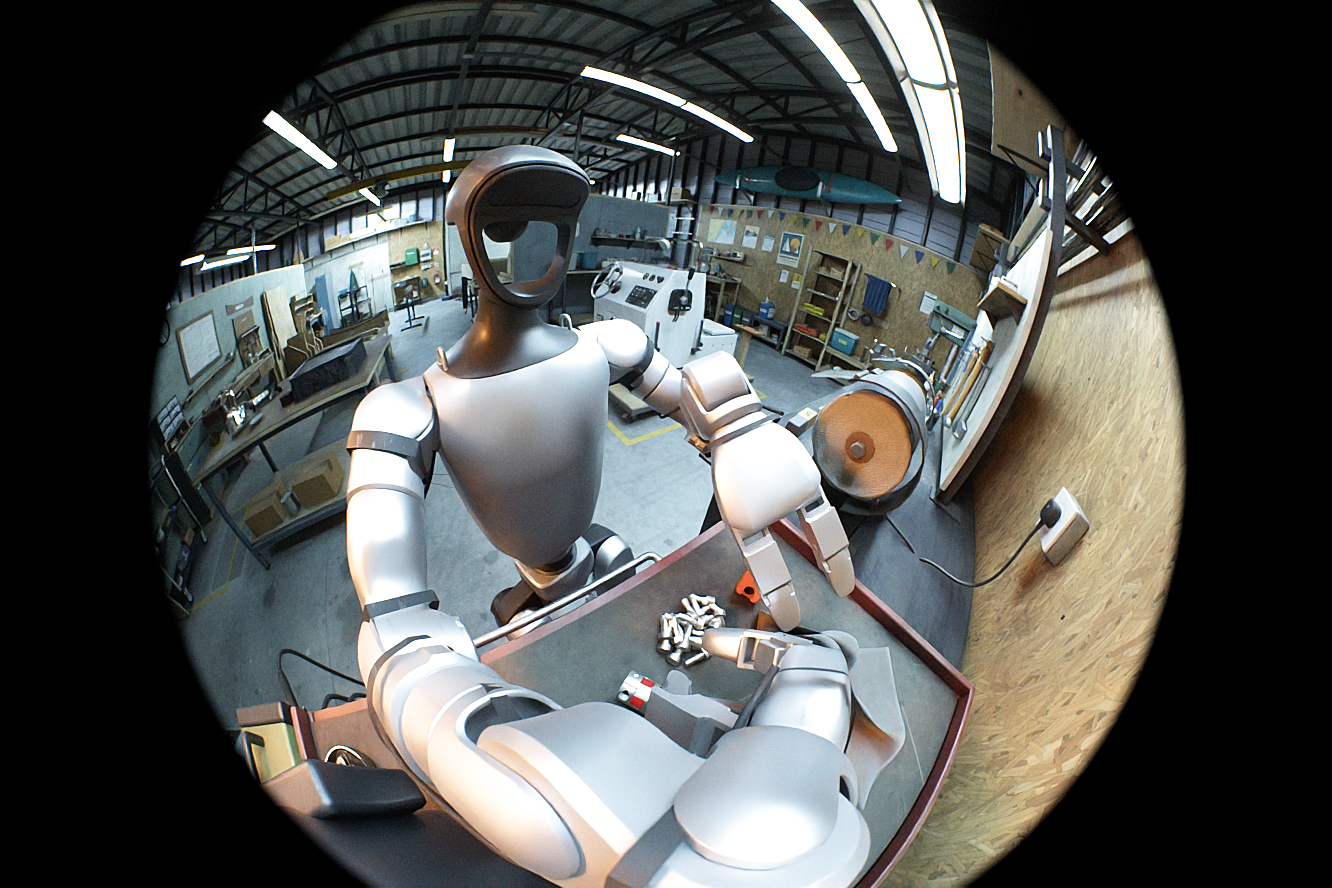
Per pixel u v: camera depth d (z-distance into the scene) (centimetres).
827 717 6.7
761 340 487.8
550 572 45.2
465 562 114.4
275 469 83.9
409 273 521.1
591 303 400.5
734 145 361.9
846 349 354.0
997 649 18.3
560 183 15.1
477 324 22.5
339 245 298.7
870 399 31.1
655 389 38.4
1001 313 41.3
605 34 86.1
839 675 8.6
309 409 63.1
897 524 48.4
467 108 171.5
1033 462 32.1
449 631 11.9
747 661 16.9
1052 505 16.6
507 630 27.7
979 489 60.3
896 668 22.1
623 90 222.6
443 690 6.1
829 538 20.6
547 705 8.3
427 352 301.9
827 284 370.3
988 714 11.2
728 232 462.8
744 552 21.5
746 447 22.1
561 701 19.2
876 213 263.0
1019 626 16.4
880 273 298.3
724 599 29.7
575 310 391.3
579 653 23.1
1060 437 22.5
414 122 142.8
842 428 35.7
